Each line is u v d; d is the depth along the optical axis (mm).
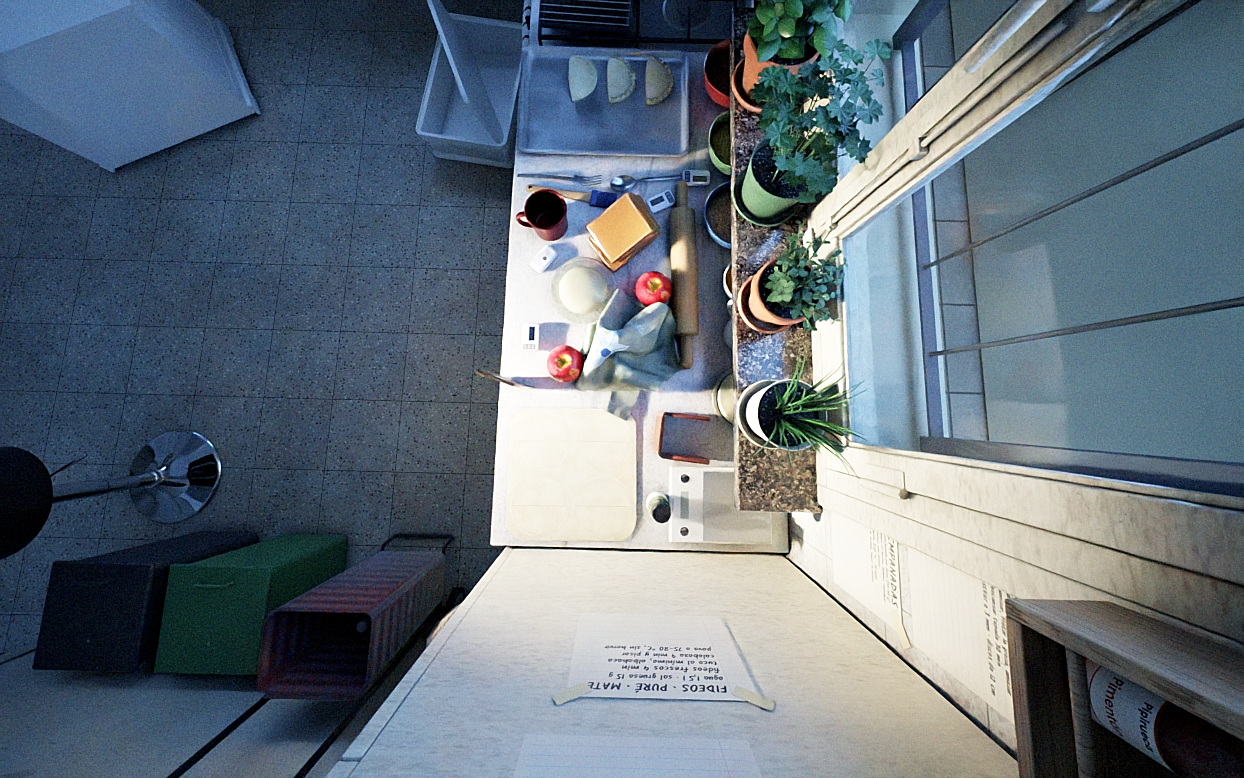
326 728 1116
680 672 457
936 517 447
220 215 1872
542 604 609
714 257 918
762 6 610
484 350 1797
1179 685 201
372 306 1820
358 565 1422
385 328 1808
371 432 1749
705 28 1035
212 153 1911
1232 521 228
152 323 1806
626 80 949
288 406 1762
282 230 1864
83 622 1254
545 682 437
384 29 1998
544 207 913
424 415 1759
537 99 964
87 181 1891
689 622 565
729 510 829
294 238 1859
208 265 1841
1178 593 255
